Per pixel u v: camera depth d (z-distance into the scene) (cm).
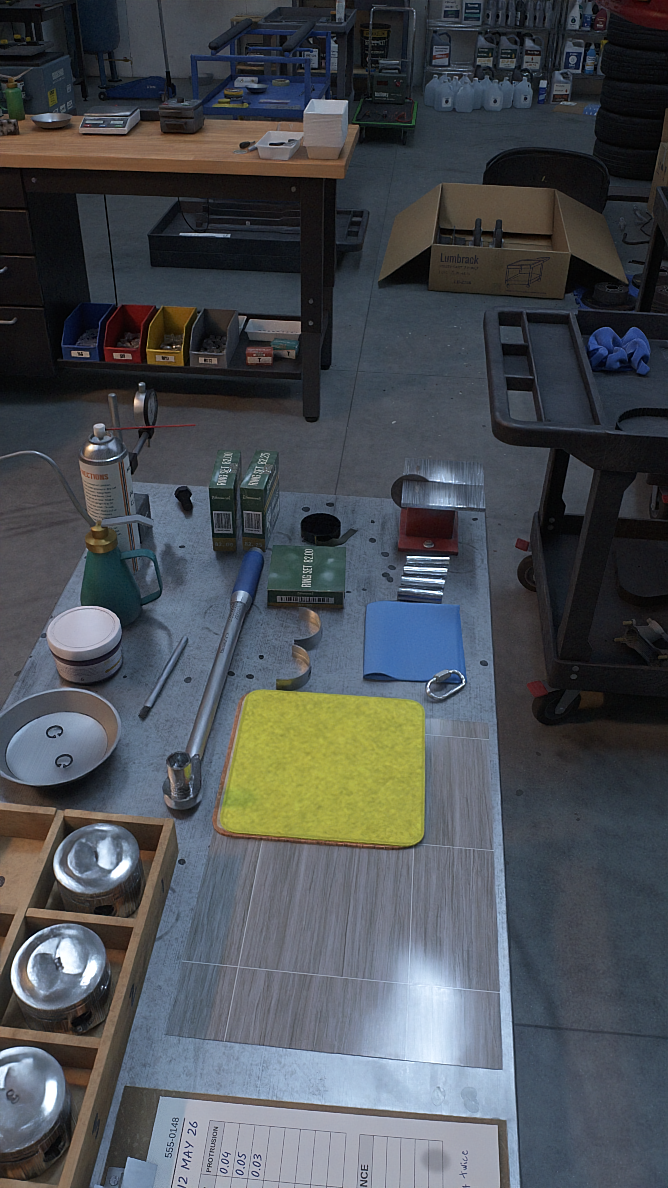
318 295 326.4
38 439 344.4
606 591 247.7
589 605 206.1
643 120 634.9
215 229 511.9
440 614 125.8
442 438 349.5
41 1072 71.7
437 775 105.0
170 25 920.3
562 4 871.5
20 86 644.4
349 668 118.9
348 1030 81.6
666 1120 158.6
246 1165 72.4
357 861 95.7
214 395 374.9
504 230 535.6
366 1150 73.4
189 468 329.3
